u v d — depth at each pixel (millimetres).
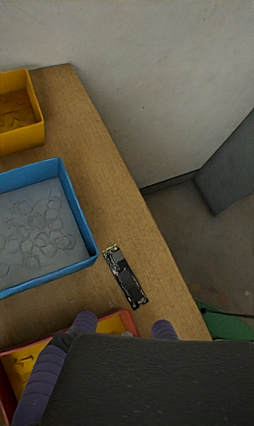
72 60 418
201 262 1303
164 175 1264
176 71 565
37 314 254
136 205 329
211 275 1285
